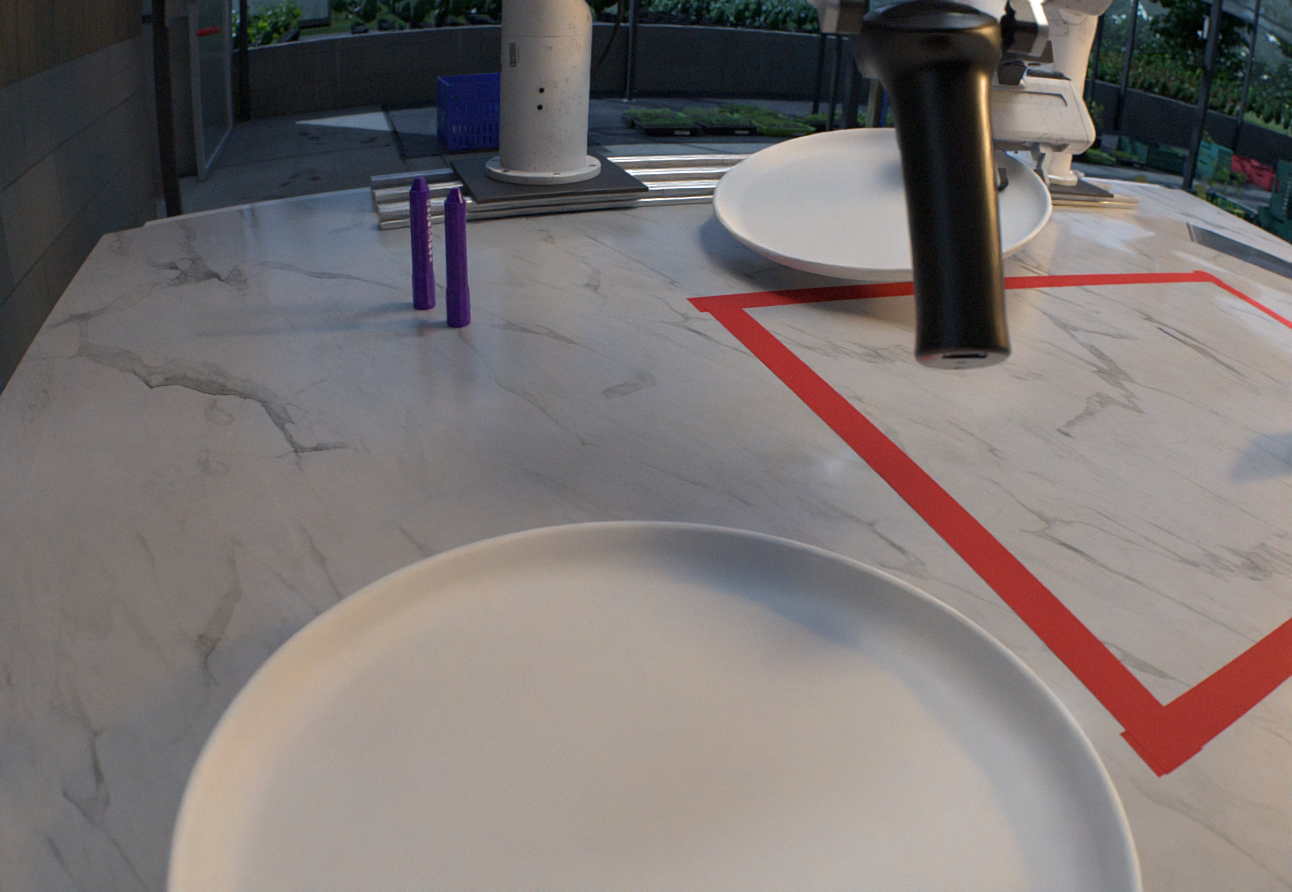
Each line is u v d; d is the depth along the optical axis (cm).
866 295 69.8
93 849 21.9
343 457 44.4
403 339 57.2
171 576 34.8
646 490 43.8
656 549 36.9
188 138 383.2
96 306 61.2
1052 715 28.4
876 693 31.2
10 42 126.0
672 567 36.7
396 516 40.4
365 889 22.3
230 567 35.9
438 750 27.5
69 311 60.3
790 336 61.3
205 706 28.7
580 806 26.1
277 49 518.6
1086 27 98.4
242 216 82.4
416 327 59.0
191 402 48.3
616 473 44.9
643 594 35.4
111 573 34.3
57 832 22.0
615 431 48.5
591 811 26.0
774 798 26.8
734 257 75.4
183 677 29.8
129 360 52.8
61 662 28.9
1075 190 109.1
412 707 29.1
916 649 33.1
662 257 74.1
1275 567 40.1
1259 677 32.6
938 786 27.3
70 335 56.2
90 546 35.6
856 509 43.4
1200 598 37.8
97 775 24.7
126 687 28.7
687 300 65.8
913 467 47.2
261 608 33.9
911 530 42.1
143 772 25.4
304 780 25.5
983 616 36.7
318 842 23.5
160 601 33.2
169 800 24.6
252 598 34.3
